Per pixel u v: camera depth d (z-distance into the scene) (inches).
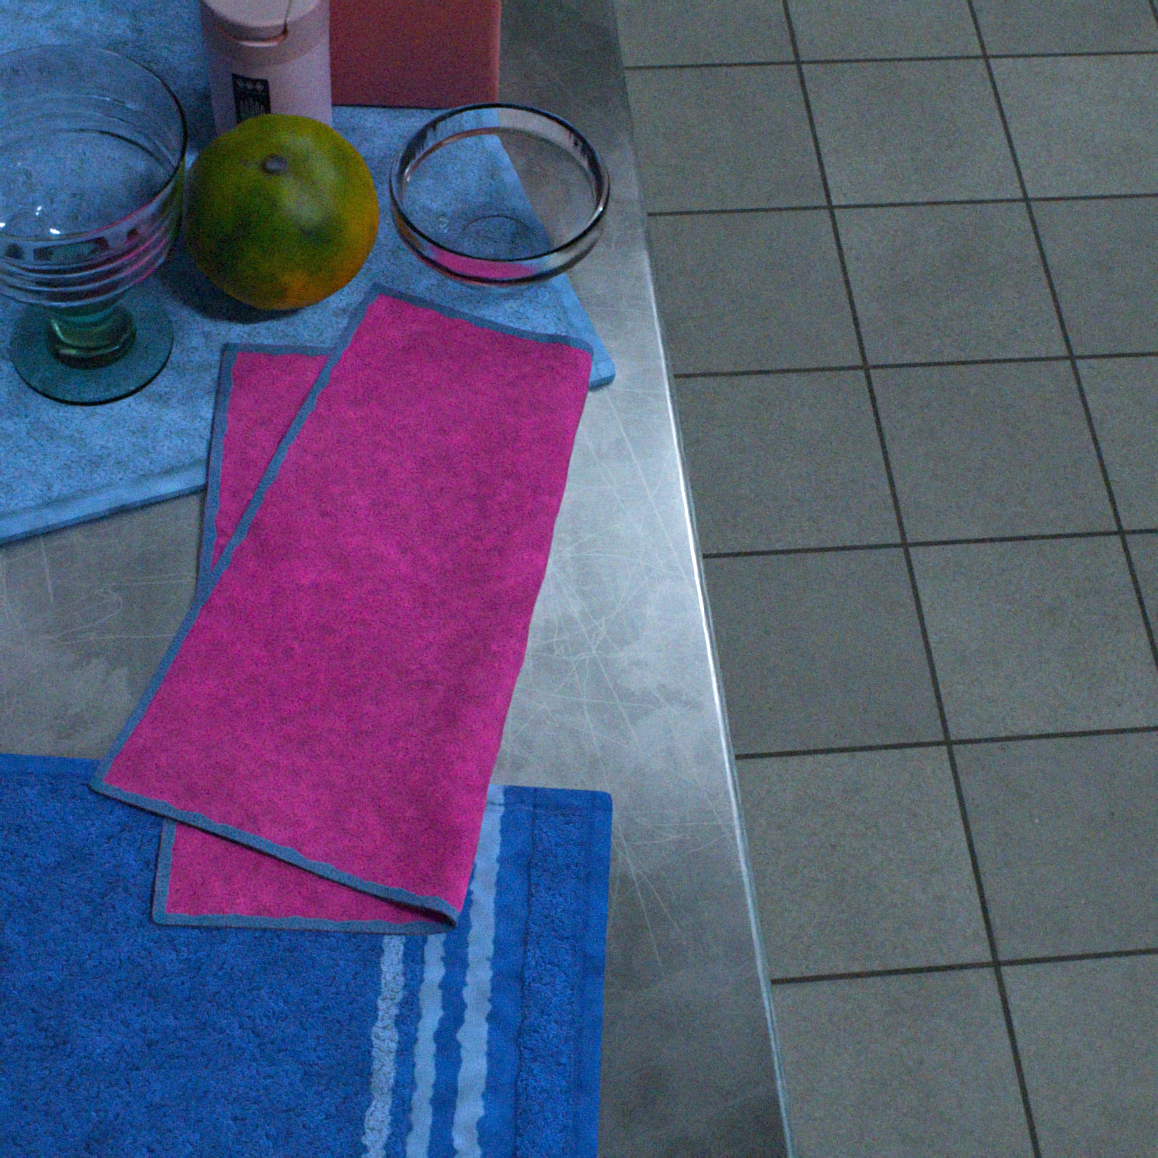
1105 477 79.84
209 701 32.05
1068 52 91.57
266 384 35.07
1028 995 68.86
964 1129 66.41
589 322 36.20
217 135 37.74
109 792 31.05
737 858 31.32
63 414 34.62
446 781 31.05
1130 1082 67.49
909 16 92.18
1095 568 77.67
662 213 85.48
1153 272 85.28
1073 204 86.96
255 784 31.14
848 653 75.23
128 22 39.34
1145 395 81.98
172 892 30.31
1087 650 75.82
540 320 36.17
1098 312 84.02
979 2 92.89
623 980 30.24
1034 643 75.85
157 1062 29.07
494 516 33.85
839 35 91.33
